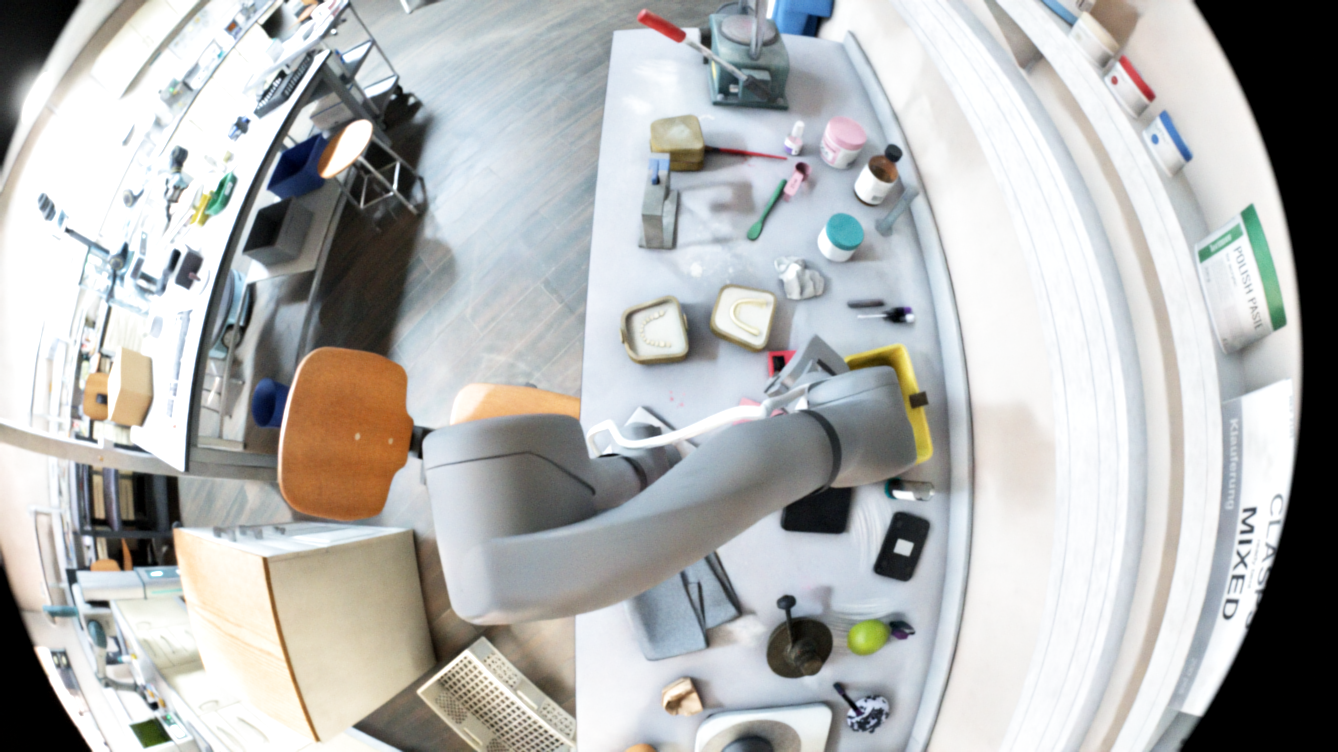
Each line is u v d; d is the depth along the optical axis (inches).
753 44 23.79
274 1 76.29
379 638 40.96
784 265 25.26
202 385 35.79
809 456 6.05
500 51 82.05
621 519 4.72
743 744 17.50
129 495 51.99
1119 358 7.70
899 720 17.49
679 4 81.44
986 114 13.54
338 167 51.11
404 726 48.09
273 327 69.57
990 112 13.17
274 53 47.25
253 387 66.80
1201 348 2.15
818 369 17.17
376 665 38.04
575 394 59.79
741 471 5.15
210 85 67.16
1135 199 3.65
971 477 19.53
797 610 20.79
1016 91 10.69
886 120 26.94
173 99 55.14
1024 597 12.58
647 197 23.04
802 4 32.62
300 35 46.45
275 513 59.61
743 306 24.27
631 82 30.97
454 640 52.32
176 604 48.68
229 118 83.92
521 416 5.28
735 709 19.47
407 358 63.79
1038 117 10.27
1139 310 7.32
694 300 25.72
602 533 4.64
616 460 11.69
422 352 63.74
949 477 21.49
